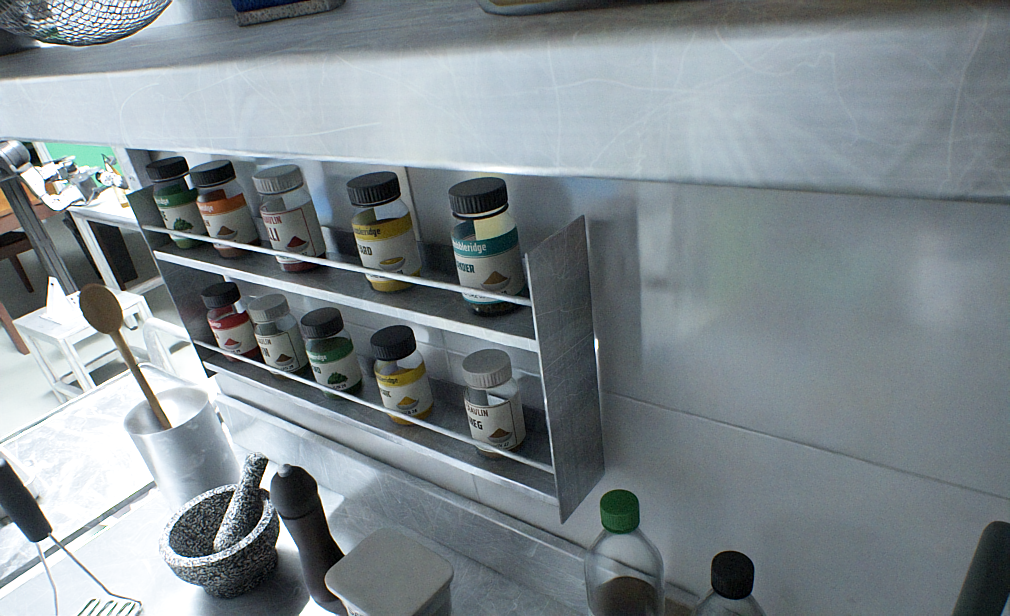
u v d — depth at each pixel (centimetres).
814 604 61.7
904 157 13.1
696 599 69.9
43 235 289.3
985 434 44.8
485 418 65.6
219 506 98.3
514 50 17.0
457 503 87.5
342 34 26.1
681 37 14.5
